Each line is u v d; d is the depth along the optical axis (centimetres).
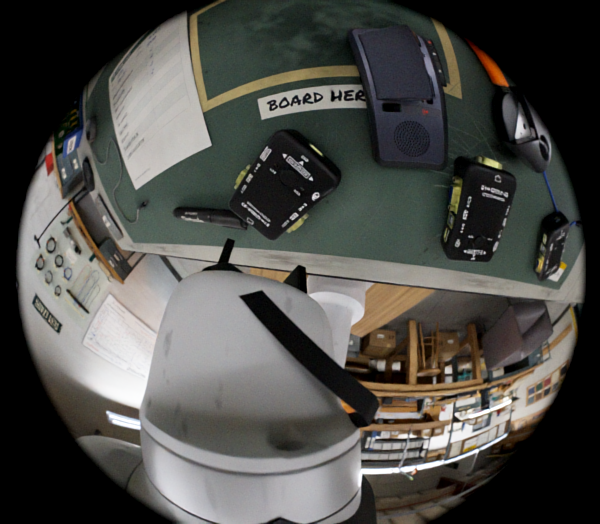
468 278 15.8
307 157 10.3
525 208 6.2
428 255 15.7
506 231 9.3
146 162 15.0
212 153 13.7
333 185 11.4
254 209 14.8
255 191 13.4
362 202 14.2
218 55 5.3
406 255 16.7
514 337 59.6
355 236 17.1
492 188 6.4
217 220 17.9
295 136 9.7
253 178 12.5
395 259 17.5
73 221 67.7
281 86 8.2
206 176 15.9
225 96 9.0
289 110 9.7
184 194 18.4
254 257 24.4
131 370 151.1
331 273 22.5
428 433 113.8
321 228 17.5
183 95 8.4
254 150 13.0
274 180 12.2
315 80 7.4
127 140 11.9
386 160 9.1
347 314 29.7
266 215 14.9
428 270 17.3
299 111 9.7
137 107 8.1
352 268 20.8
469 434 151.5
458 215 9.6
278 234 16.3
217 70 6.7
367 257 18.5
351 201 14.5
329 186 11.5
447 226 11.7
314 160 10.4
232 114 10.4
